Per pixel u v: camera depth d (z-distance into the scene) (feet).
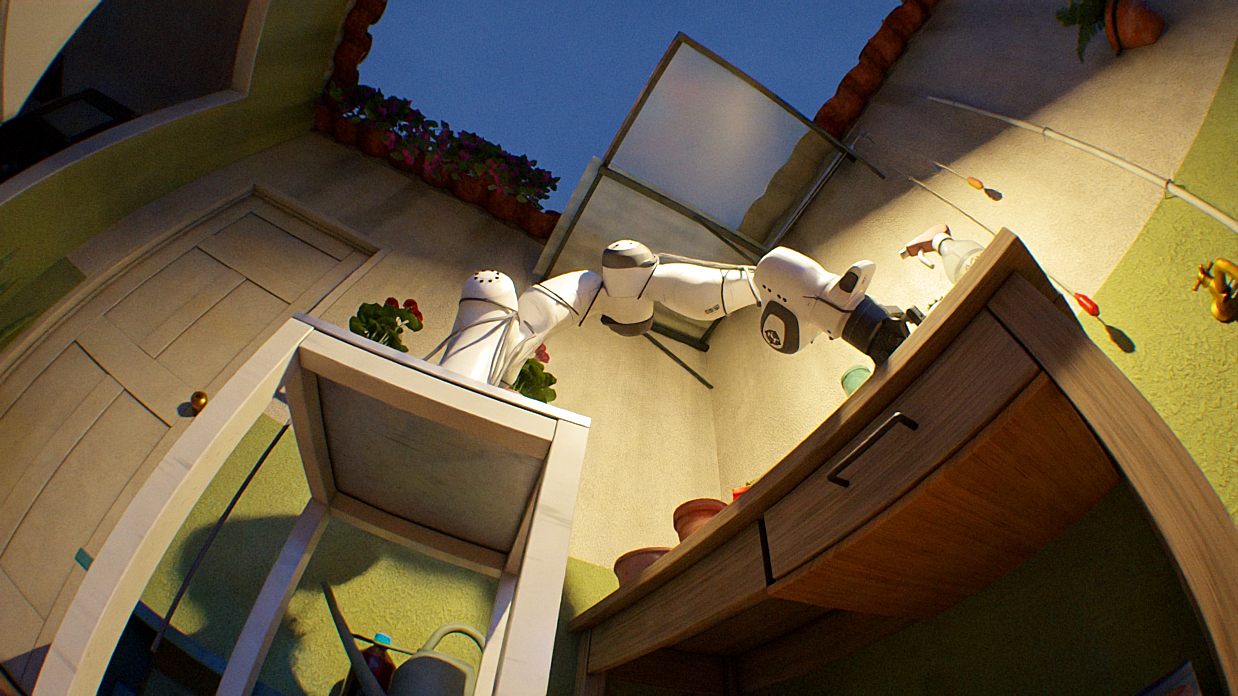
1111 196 2.059
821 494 1.797
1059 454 1.254
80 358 2.086
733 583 2.039
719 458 6.036
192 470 0.848
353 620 2.463
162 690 1.164
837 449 1.847
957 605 2.197
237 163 4.952
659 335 7.723
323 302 4.371
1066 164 2.532
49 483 1.332
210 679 1.480
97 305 2.456
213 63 4.935
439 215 6.906
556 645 3.164
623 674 3.010
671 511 4.951
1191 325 1.307
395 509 2.122
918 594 1.876
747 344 6.815
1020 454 1.246
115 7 3.428
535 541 1.216
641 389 6.359
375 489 2.033
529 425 1.562
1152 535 1.197
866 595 1.831
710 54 4.960
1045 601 1.651
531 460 1.785
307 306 4.383
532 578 1.120
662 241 6.837
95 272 2.474
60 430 1.617
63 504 1.372
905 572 1.706
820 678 2.816
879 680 2.367
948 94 4.359
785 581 1.742
